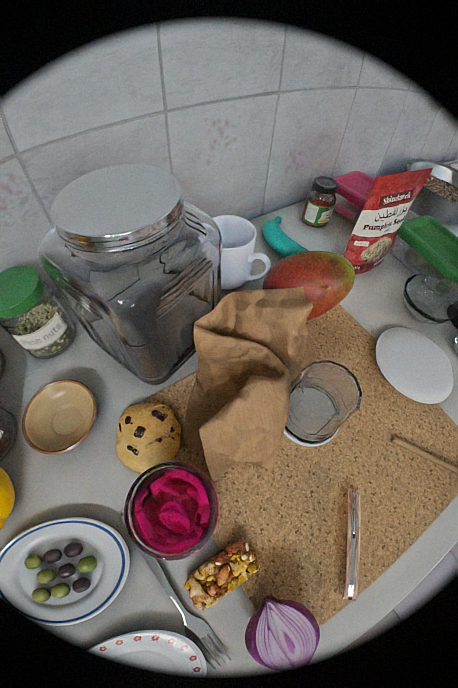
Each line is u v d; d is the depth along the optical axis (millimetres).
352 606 269
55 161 337
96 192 256
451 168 678
